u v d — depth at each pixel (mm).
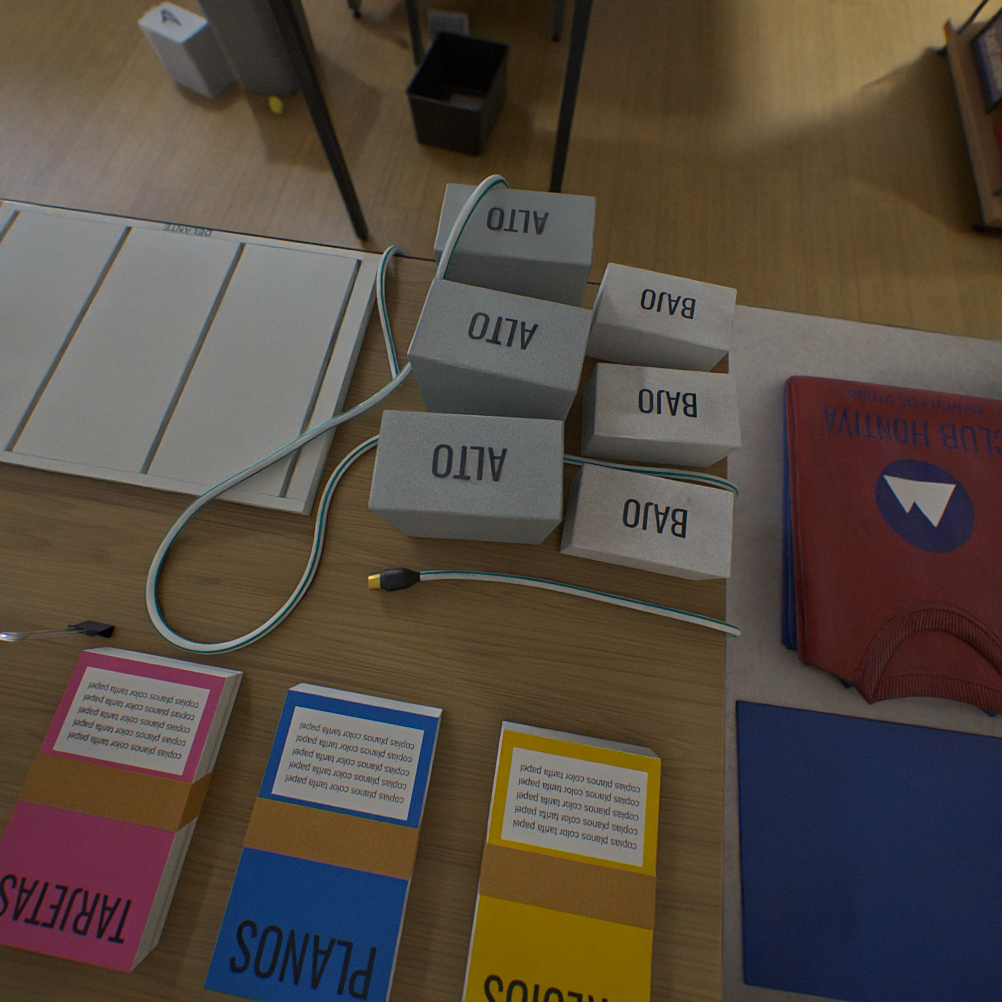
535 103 1709
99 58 1769
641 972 210
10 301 330
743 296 1441
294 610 276
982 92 1605
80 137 1636
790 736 387
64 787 231
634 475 258
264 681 264
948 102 1728
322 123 1123
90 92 1709
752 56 1802
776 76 1766
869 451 433
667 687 265
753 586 429
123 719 241
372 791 232
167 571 283
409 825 228
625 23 1860
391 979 214
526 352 225
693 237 1514
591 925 216
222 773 249
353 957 211
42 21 1836
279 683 264
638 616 277
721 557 244
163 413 304
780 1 1913
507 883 220
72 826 226
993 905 352
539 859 223
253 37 1525
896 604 390
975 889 355
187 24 1559
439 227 249
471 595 280
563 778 234
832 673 376
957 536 408
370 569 284
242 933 214
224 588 280
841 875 357
